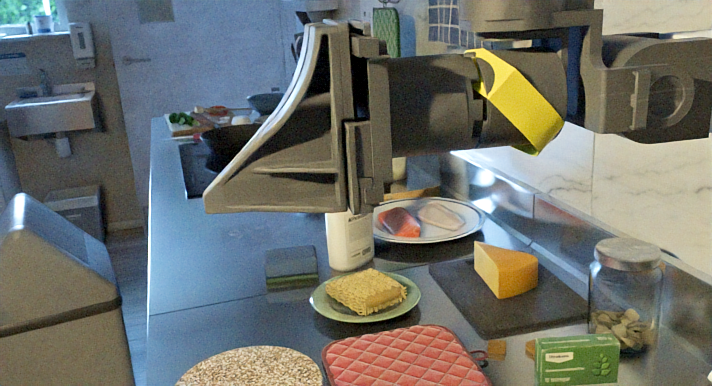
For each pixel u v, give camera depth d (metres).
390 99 0.341
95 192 3.745
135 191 3.877
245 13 3.567
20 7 8.100
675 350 0.835
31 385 1.562
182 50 3.513
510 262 0.984
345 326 0.943
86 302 1.569
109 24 3.363
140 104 3.518
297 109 0.342
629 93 0.350
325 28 0.327
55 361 1.572
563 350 0.746
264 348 0.880
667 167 0.863
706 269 0.822
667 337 0.865
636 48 0.357
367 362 0.830
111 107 3.708
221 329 0.956
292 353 0.863
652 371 0.795
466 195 1.431
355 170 0.339
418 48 1.638
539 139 0.359
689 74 0.353
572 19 0.348
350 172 0.342
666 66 0.349
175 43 3.492
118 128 3.750
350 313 0.967
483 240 1.220
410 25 1.668
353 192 0.342
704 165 0.801
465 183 1.428
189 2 3.459
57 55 3.554
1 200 3.289
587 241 1.021
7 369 1.528
